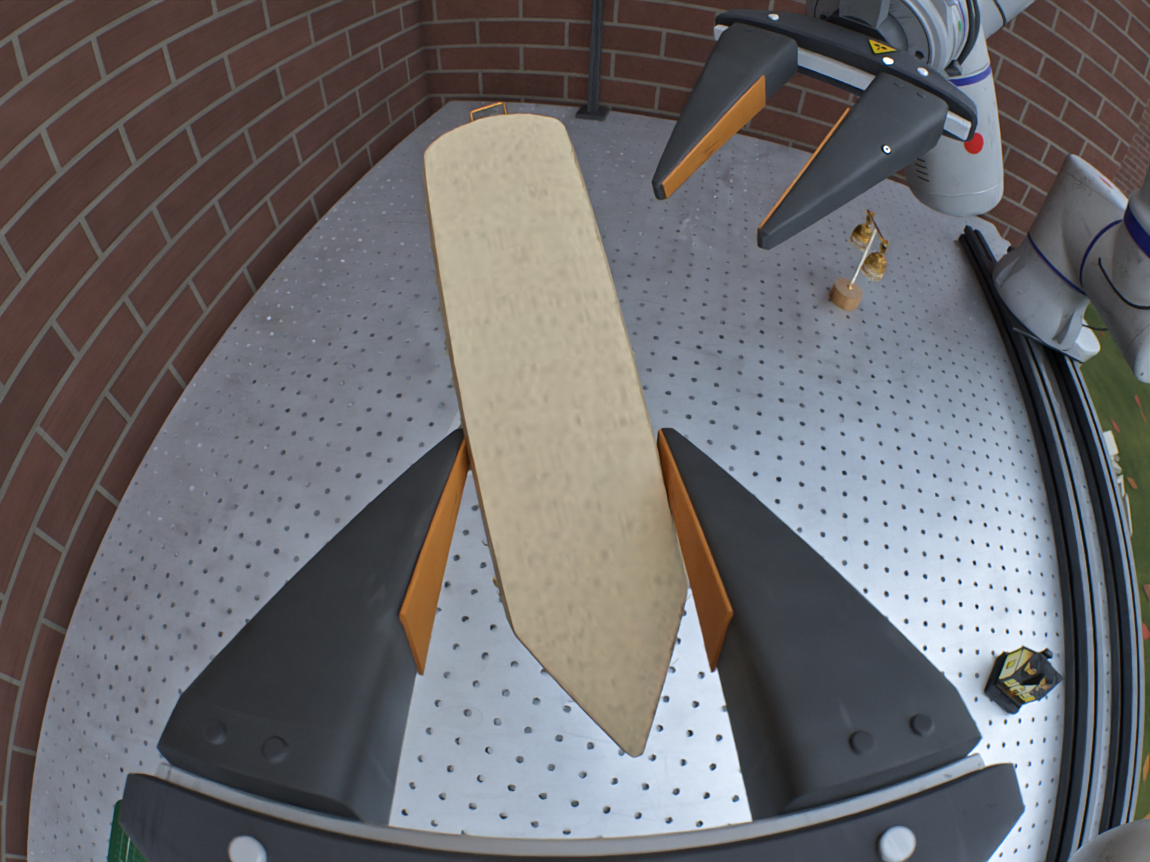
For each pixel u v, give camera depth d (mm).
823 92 848
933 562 452
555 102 1031
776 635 89
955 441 538
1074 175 428
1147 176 273
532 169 171
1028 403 568
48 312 343
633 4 796
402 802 330
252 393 545
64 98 249
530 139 173
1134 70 388
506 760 357
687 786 347
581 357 163
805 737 67
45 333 345
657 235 717
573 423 160
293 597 94
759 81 198
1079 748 288
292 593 96
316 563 106
